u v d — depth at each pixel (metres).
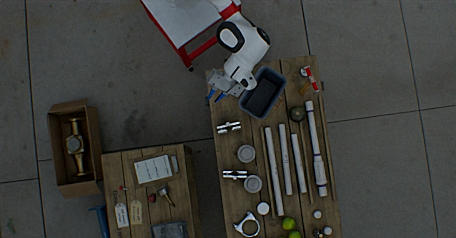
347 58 3.082
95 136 2.908
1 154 3.052
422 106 3.048
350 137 3.034
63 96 3.075
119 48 3.102
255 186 2.174
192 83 3.075
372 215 2.985
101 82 3.082
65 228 2.994
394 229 2.975
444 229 2.971
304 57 2.313
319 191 2.223
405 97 3.055
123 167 2.569
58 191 3.017
